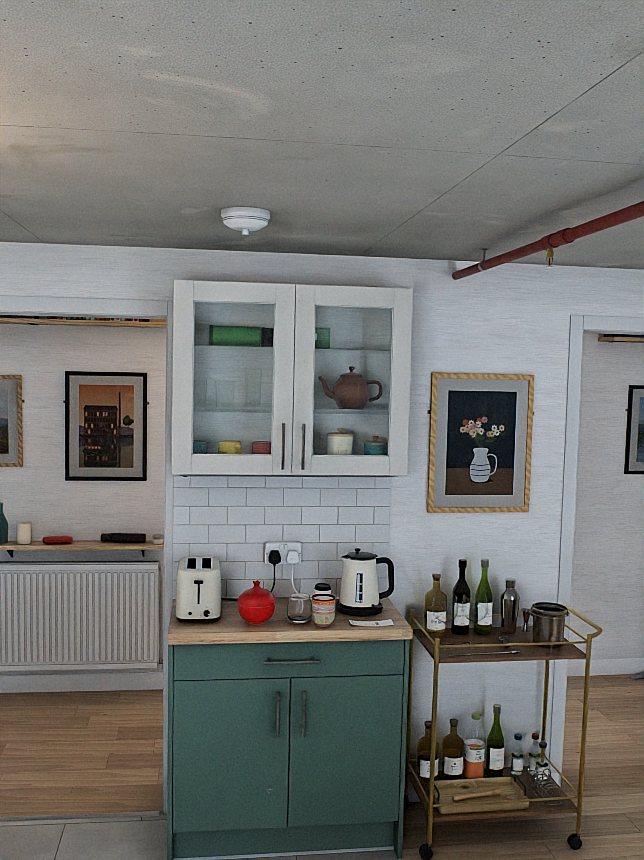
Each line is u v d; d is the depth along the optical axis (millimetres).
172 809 2987
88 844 3142
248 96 1387
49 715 4302
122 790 3559
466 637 3325
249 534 3341
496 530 3496
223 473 3017
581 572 5014
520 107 1408
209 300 2965
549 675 3579
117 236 2951
